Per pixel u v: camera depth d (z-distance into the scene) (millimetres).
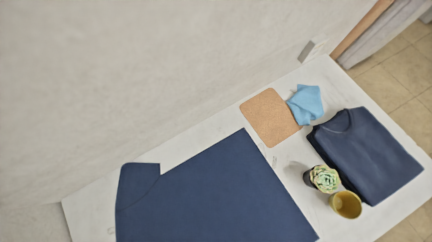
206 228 691
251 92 847
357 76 1776
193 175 752
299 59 771
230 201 718
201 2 304
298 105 815
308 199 716
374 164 698
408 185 722
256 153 772
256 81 757
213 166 761
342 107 831
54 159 473
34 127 347
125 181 752
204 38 380
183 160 777
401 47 1861
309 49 700
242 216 700
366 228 681
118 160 707
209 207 713
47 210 691
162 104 520
